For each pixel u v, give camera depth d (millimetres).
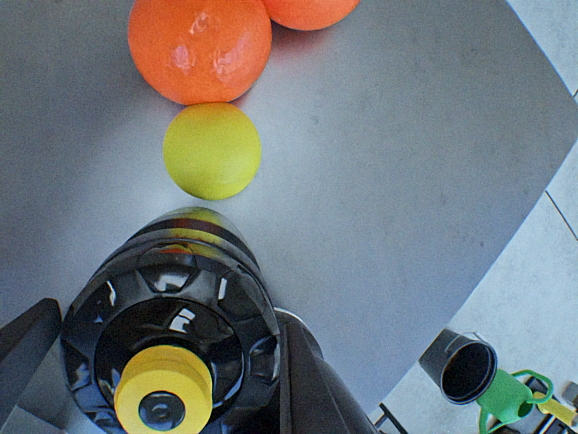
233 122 211
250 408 100
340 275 295
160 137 257
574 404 1499
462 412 1418
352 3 220
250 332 98
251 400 99
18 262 240
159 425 74
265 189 276
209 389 79
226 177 213
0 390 68
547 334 1493
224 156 207
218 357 93
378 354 309
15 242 239
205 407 77
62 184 244
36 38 231
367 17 283
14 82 230
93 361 88
